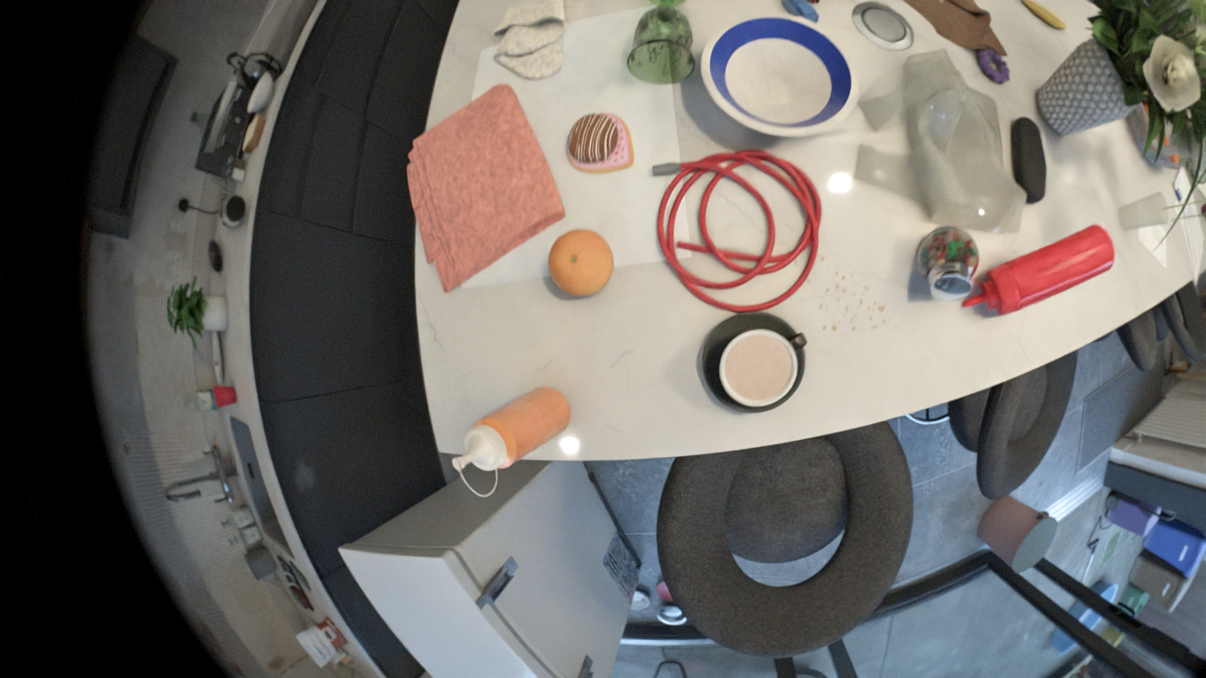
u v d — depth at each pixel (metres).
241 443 0.412
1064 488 1.220
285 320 0.593
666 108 0.454
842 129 0.453
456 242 0.416
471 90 0.463
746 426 0.412
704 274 0.432
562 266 0.359
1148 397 1.253
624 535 1.232
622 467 1.275
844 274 0.432
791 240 0.436
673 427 0.412
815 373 0.419
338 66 0.754
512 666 0.407
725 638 0.430
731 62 0.417
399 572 0.430
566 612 0.667
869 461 0.638
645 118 0.452
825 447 0.685
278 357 0.539
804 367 0.403
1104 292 0.428
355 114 0.909
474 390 0.414
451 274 0.423
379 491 0.814
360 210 0.990
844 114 0.381
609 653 0.676
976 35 0.462
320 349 0.731
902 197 0.443
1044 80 0.475
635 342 0.423
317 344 0.721
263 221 0.515
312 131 0.704
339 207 0.873
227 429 0.368
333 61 0.720
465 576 0.467
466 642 0.411
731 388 0.367
